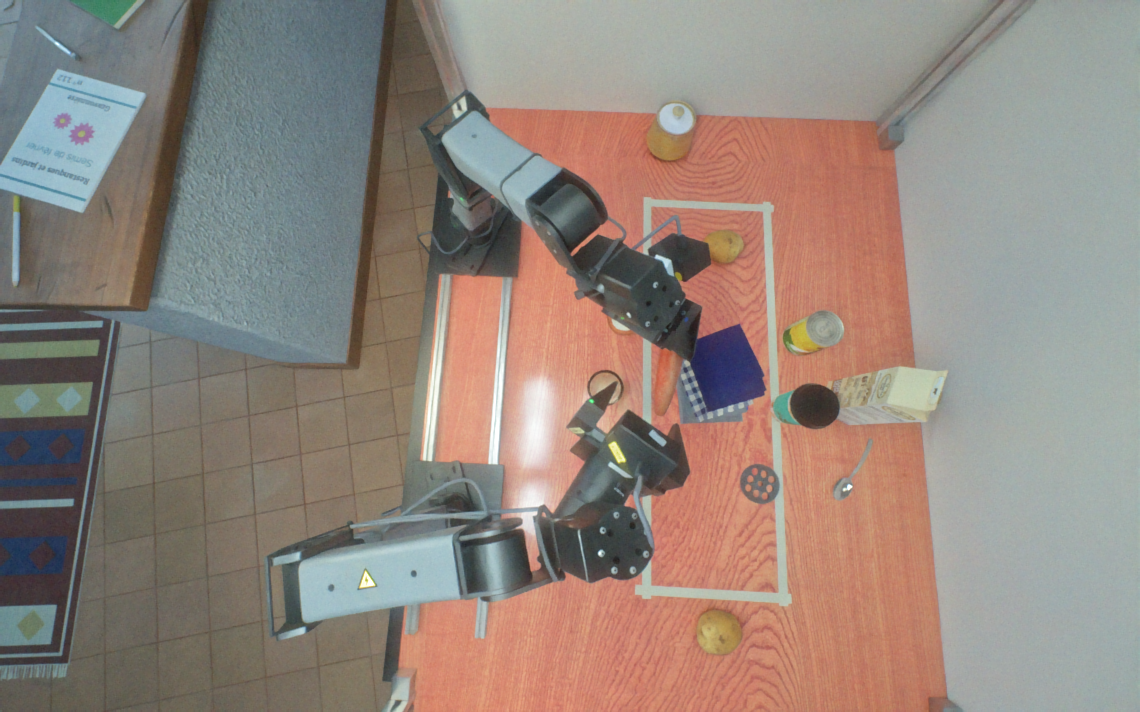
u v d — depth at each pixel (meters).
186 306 1.005
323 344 1.556
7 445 1.751
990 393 0.772
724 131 1.052
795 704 0.831
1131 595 0.567
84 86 0.904
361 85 1.800
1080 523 0.627
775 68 0.919
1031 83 0.725
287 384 1.790
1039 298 0.697
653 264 0.404
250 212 1.197
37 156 0.875
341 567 0.423
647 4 0.797
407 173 1.957
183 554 1.674
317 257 1.511
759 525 0.890
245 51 1.170
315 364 1.708
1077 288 0.644
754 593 0.866
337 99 1.622
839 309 0.970
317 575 0.424
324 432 1.753
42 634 1.625
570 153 1.045
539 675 0.843
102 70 0.916
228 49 1.113
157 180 0.880
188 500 1.710
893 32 0.828
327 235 1.570
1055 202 0.680
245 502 1.707
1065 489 0.648
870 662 0.843
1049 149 0.692
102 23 0.937
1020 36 0.747
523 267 0.994
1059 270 0.670
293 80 1.369
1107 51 0.620
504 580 0.388
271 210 1.280
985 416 0.779
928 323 0.915
